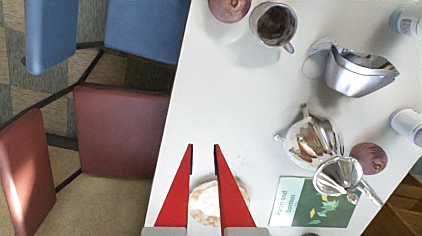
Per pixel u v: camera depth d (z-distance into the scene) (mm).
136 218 1202
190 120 696
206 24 588
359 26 595
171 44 872
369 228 1274
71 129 1552
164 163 758
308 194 813
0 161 646
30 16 497
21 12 1261
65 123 1533
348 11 580
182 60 624
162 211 158
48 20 533
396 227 1140
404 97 675
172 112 685
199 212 833
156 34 857
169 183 792
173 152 741
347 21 589
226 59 624
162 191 806
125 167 1096
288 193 810
